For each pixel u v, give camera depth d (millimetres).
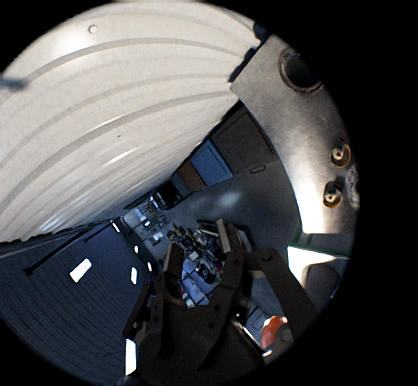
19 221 272
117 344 1836
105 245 6222
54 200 354
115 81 151
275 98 191
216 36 105
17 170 152
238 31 76
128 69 139
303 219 279
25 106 82
